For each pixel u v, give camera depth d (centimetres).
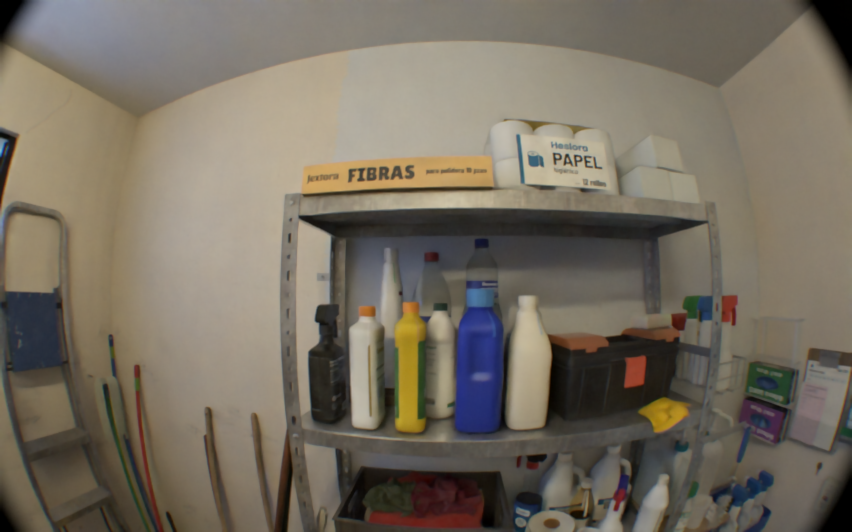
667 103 86.5
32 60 36.5
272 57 98.0
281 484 65.5
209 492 96.4
